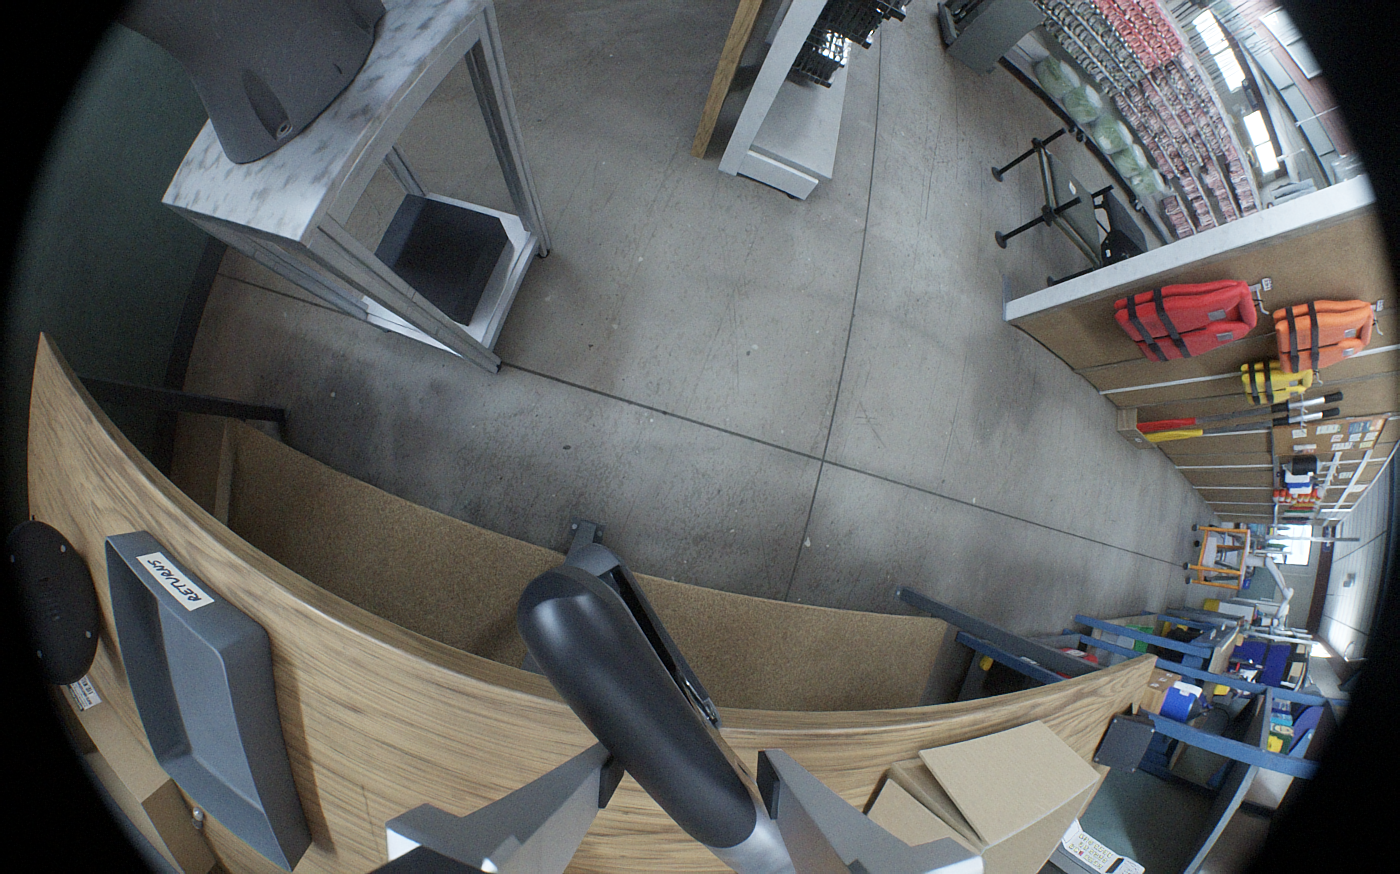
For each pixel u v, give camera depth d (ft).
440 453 3.128
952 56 5.142
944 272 4.388
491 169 3.354
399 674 0.602
